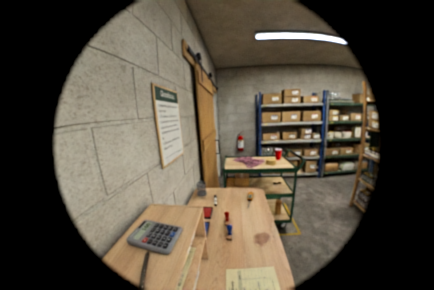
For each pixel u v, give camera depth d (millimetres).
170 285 266
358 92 3109
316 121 2954
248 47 2319
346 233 1520
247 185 1980
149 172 641
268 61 3036
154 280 275
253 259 601
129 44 502
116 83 451
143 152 603
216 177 2474
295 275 1174
